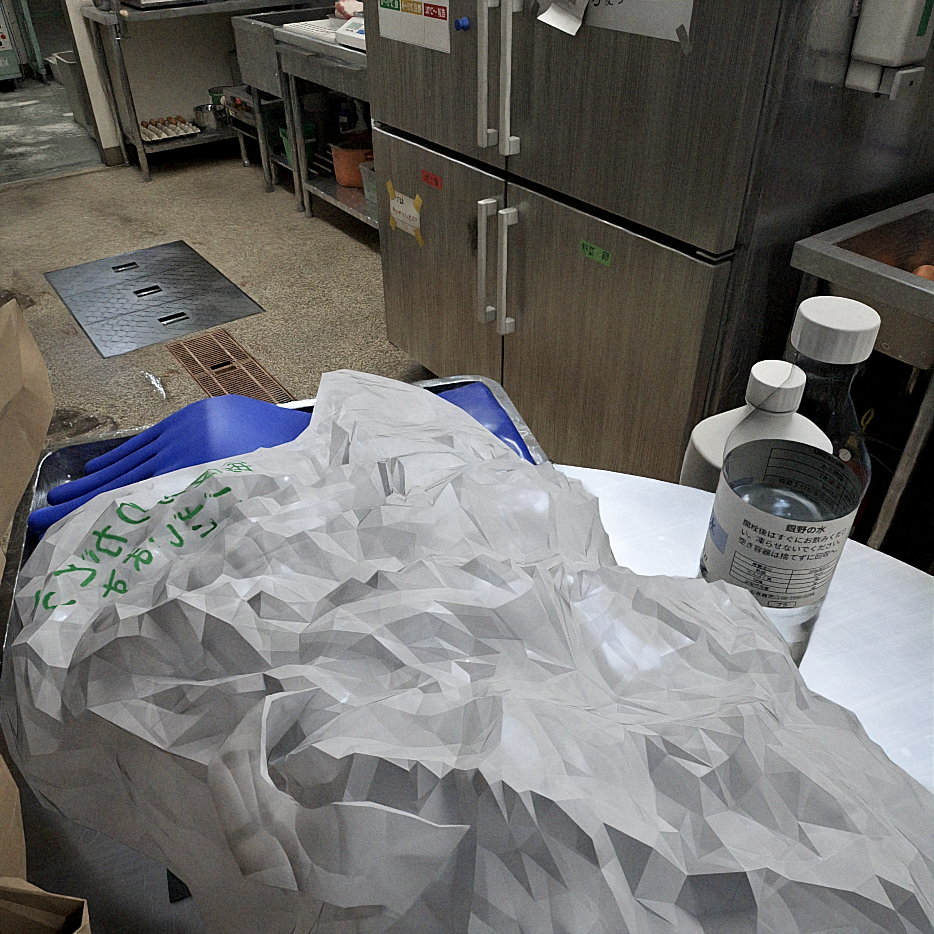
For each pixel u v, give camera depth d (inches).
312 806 9.53
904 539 76.55
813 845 8.20
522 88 63.18
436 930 8.41
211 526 16.31
